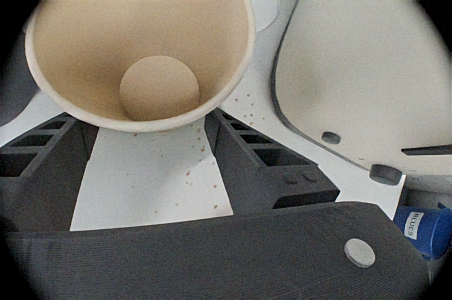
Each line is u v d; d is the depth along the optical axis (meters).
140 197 0.149
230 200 0.086
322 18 0.108
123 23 0.107
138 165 0.150
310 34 0.118
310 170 0.065
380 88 0.085
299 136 0.181
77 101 0.069
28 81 0.119
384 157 0.139
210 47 0.114
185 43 0.130
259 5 0.177
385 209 0.203
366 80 0.088
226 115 0.105
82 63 0.092
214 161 0.163
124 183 0.147
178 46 0.136
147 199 0.151
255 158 0.067
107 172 0.145
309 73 0.118
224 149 0.092
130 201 0.148
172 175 0.155
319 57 0.109
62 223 0.059
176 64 0.152
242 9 0.076
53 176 0.055
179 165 0.157
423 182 1.152
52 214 0.053
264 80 0.175
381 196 0.202
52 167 0.054
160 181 0.153
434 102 0.072
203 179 0.161
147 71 0.147
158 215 0.152
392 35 0.069
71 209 0.067
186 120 0.066
